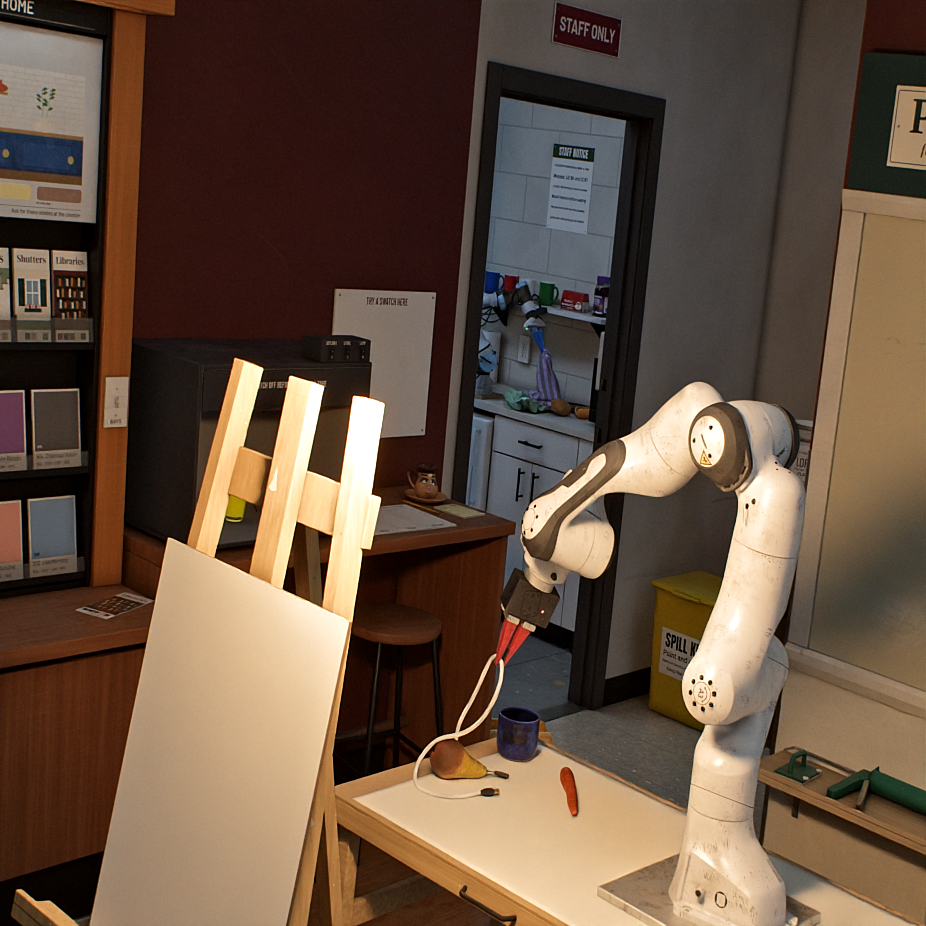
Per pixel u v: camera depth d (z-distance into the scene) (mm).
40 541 3842
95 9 3641
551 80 5236
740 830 2377
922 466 3723
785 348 6550
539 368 7036
